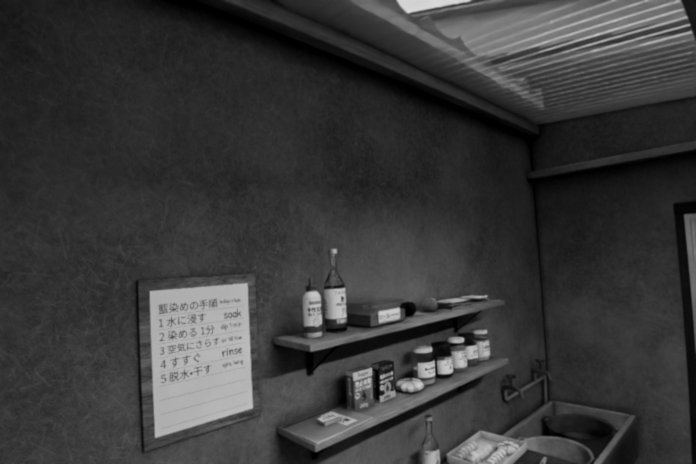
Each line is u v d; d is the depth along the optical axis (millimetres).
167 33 1197
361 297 1664
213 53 1297
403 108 1961
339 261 1598
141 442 1059
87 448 972
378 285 1739
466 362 1883
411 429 1811
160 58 1178
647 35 1569
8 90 921
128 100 1109
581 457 2203
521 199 2794
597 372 2628
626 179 2516
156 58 1170
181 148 1203
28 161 940
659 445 2360
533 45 1694
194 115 1238
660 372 2370
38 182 951
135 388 1062
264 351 1338
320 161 1573
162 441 1086
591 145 2667
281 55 1484
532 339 2742
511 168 2726
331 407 1502
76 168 1010
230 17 1350
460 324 2147
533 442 2345
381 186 1804
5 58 920
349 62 1729
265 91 1424
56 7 999
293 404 1398
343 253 1616
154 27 1172
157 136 1157
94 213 1031
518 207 2750
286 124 1476
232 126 1325
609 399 2571
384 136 1846
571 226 2761
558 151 2825
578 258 2726
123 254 1071
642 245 2451
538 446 2346
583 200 2705
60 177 984
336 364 1544
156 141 1154
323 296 1529
